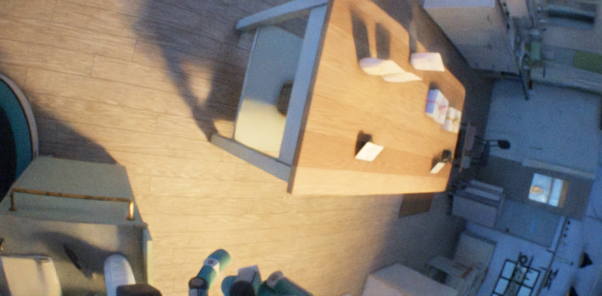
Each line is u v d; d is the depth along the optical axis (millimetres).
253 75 1314
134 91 1128
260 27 1277
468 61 3527
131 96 1123
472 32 2623
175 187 1367
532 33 2700
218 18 1330
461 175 4481
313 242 2190
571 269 3618
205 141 1440
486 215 3752
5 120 558
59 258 430
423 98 1331
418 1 2561
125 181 874
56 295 409
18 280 337
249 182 1683
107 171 906
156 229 1323
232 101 1501
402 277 2963
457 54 3466
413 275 3051
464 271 3838
